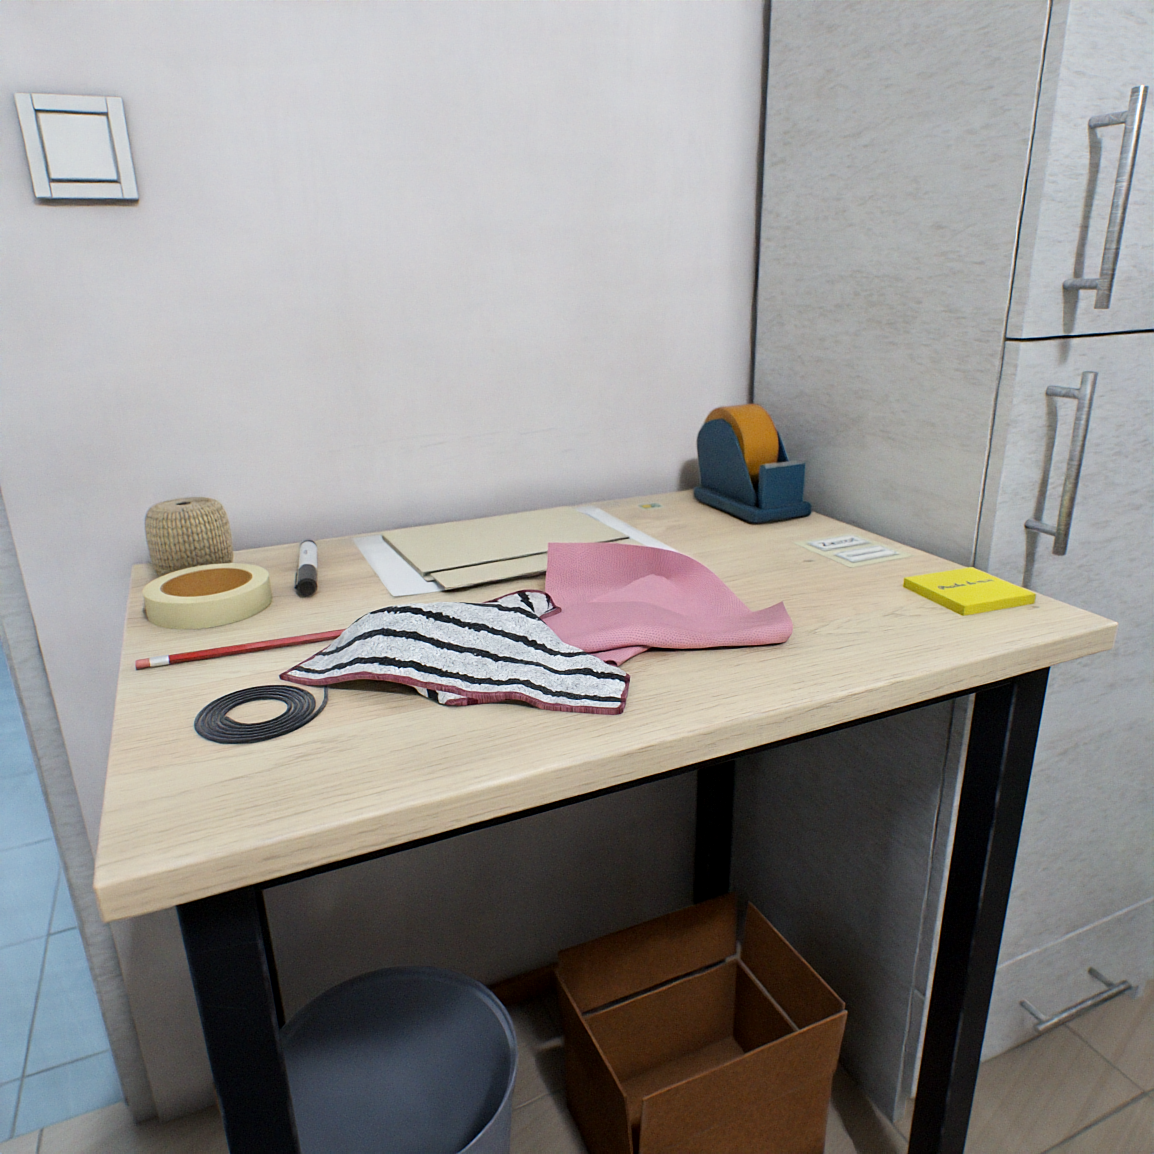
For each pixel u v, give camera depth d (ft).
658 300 3.517
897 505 3.077
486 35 2.962
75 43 2.522
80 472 2.857
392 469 3.279
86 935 3.383
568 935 4.352
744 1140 3.262
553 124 3.141
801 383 3.453
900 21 2.739
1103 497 2.892
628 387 3.578
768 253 3.515
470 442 3.372
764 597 2.532
